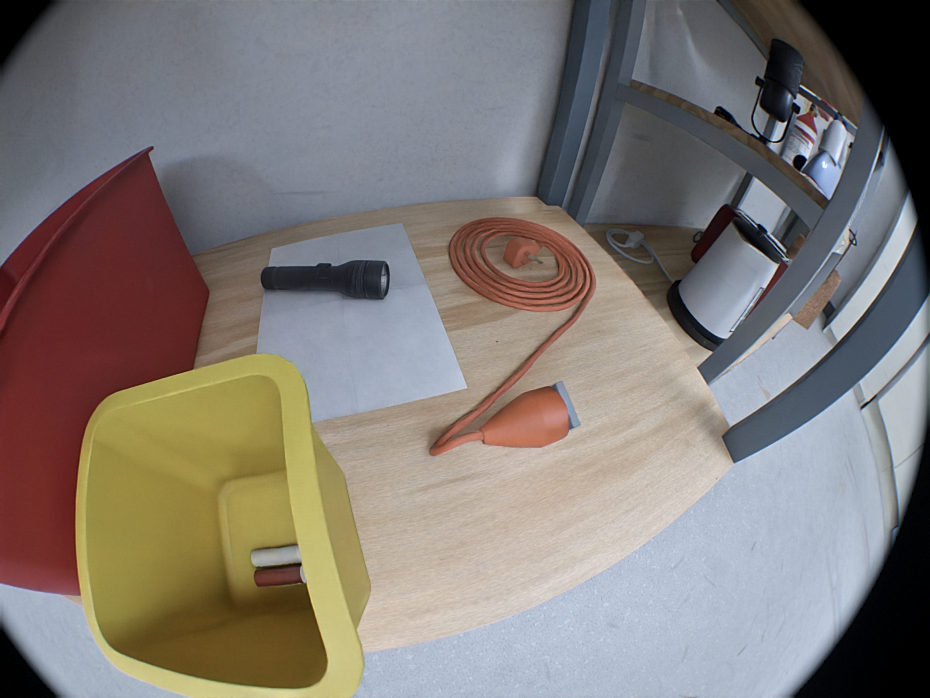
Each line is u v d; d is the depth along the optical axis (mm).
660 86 341
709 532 309
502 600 167
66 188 209
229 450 169
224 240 445
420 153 431
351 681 54
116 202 149
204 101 253
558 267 387
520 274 374
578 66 286
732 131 189
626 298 357
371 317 326
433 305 337
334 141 377
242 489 208
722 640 163
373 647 144
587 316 334
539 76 342
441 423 255
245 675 53
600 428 250
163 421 126
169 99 223
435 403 267
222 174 353
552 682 211
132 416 114
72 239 102
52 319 87
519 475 227
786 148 390
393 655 253
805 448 346
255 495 206
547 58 314
